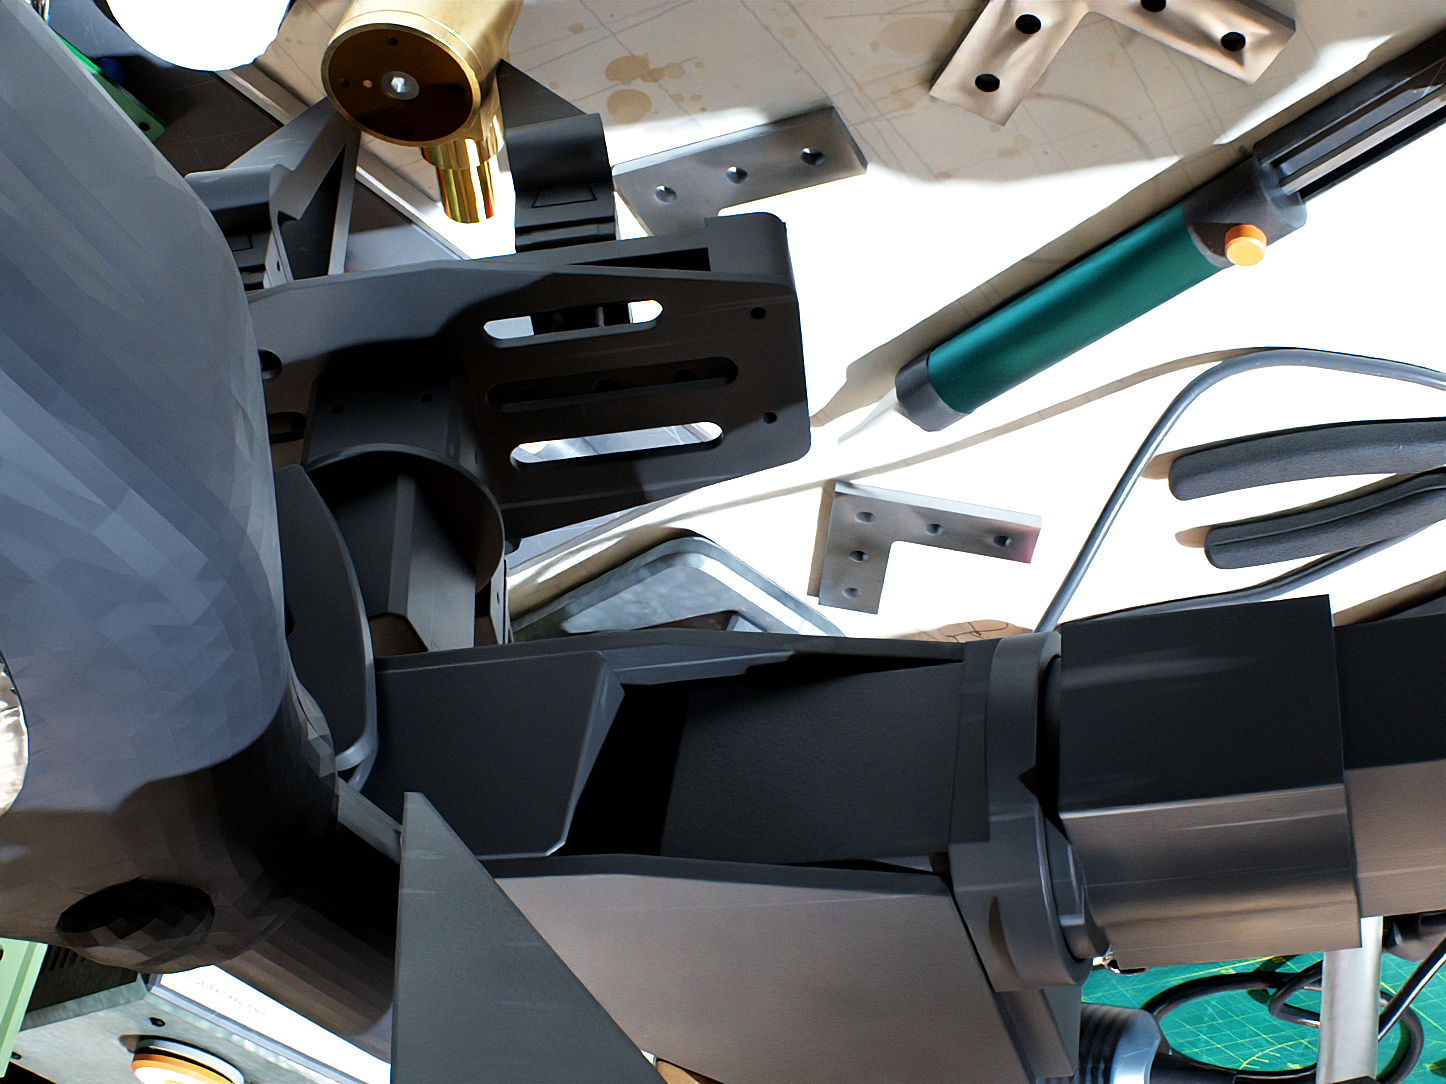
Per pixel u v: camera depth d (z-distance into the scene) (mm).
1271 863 220
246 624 120
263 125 462
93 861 131
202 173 370
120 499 107
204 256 126
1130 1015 629
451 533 325
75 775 122
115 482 106
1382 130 392
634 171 458
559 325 358
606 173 364
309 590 279
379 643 295
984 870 223
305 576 282
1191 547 545
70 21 441
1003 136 432
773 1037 258
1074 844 223
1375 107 397
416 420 331
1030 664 232
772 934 238
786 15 415
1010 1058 254
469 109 400
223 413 118
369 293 332
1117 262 439
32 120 107
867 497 548
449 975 132
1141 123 420
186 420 113
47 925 138
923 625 604
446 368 340
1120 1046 619
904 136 439
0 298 98
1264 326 465
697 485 368
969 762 232
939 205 455
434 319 337
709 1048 264
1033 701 227
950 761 237
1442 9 374
